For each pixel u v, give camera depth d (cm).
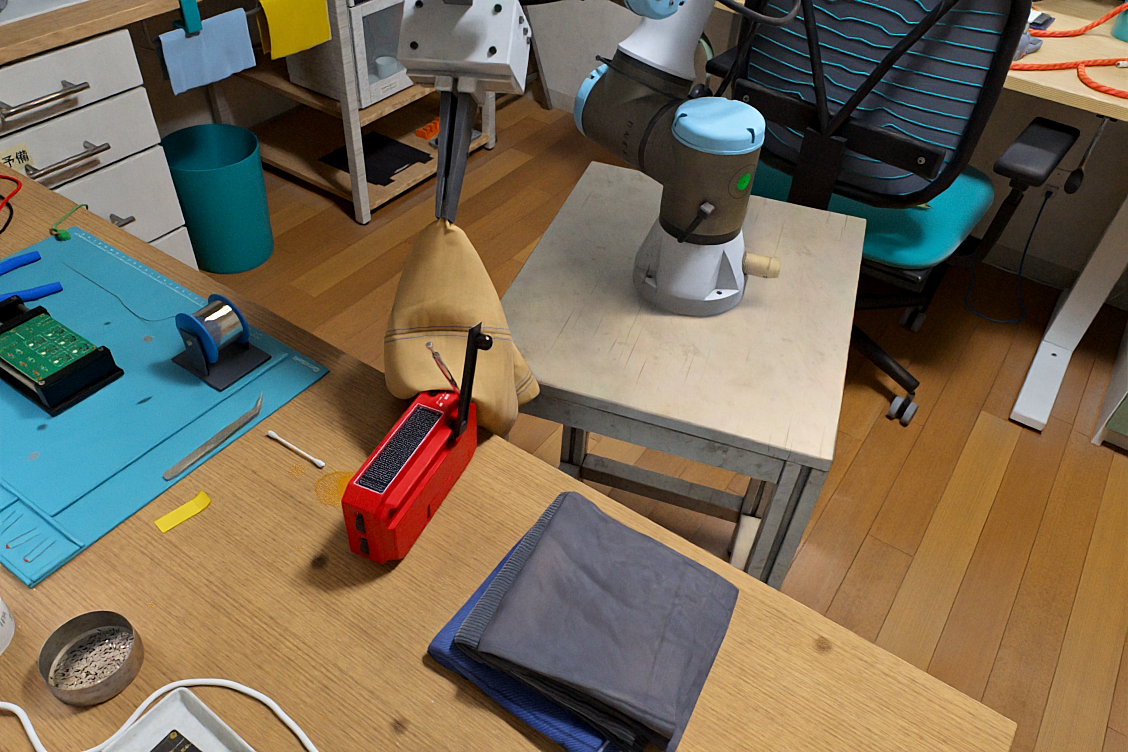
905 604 151.7
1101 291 189.3
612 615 60.2
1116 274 185.5
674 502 151.7
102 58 149.7
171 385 78.5
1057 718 137.4
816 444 79.4
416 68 67.3
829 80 142.5
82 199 157.9
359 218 229.4
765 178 169.6
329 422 76.5
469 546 67.5
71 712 56.2
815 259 102.0
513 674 58.1
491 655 57.1
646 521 70.2
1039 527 166.2
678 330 90.7
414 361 70.0
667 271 91.0
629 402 82.2
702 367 86.5
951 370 199.4
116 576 63.9
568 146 269.9
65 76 145.8
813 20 134.1
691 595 62.3
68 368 74.8
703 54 212.1
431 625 62.2
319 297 207.1
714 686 59.9
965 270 230.3
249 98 251.6
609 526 66.2
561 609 60.4
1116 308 221.1
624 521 70.1
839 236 106.0
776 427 80.8
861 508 167.3
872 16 131.7
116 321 84.7
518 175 254.9
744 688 59.9
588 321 91.0
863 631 147.2
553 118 283.6
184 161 208.2
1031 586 155.9
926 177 137.6
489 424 75.3
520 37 67.0
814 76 138.3
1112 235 181.6
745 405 82.8
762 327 91.8
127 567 64.5
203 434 74.3
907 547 160.9
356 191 223.6
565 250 100.6
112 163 161.5
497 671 58.5
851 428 183.5
